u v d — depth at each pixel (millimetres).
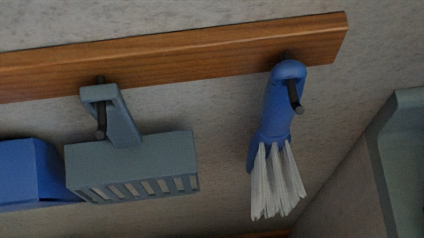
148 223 1049
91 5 343
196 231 1202
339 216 823
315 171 817
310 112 574
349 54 453
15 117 495
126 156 521
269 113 445
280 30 380
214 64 407
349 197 753
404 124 585
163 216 1002
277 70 390
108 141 525
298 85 404
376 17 400
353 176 721
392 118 562
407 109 541
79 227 1006
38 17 349
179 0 350
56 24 359
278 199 514
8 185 494
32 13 344
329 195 871
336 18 382
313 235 1044
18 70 380
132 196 605
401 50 458
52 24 358
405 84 531
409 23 415
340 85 514
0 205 492
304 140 664
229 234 1299
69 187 516
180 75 418
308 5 374
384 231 622
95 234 1092
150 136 526
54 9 343
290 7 373
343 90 527
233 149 664
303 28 380
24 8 338
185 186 584
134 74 407
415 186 594
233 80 475
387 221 607
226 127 587
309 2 370
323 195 915
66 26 363
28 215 867
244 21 384
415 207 587
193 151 521
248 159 589
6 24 352
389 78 512
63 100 473
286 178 545
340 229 826
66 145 525
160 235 1196
